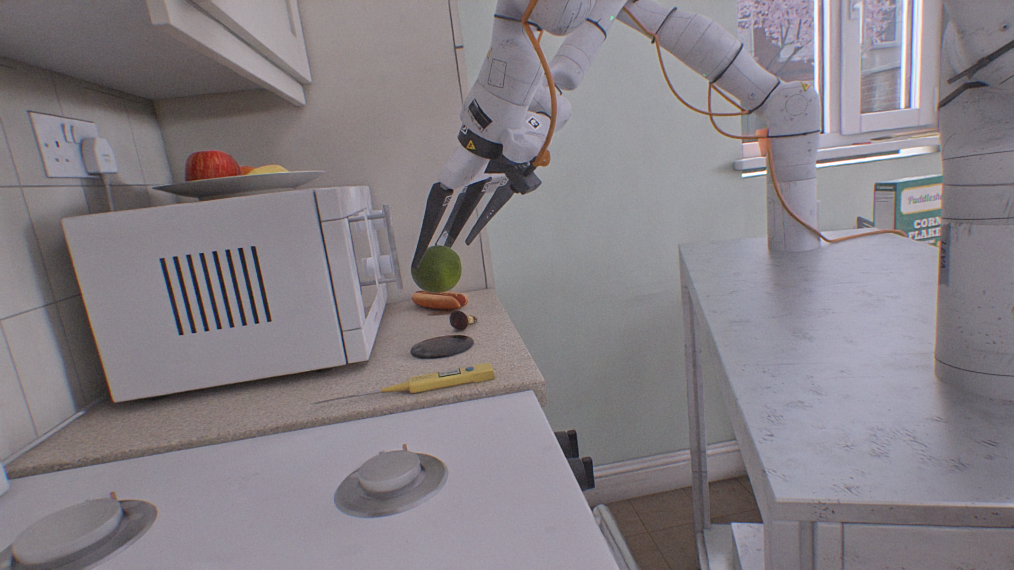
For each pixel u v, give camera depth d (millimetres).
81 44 696
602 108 1681
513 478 481
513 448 533
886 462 379
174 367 738
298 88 1074
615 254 1775
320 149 1144
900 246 1049
